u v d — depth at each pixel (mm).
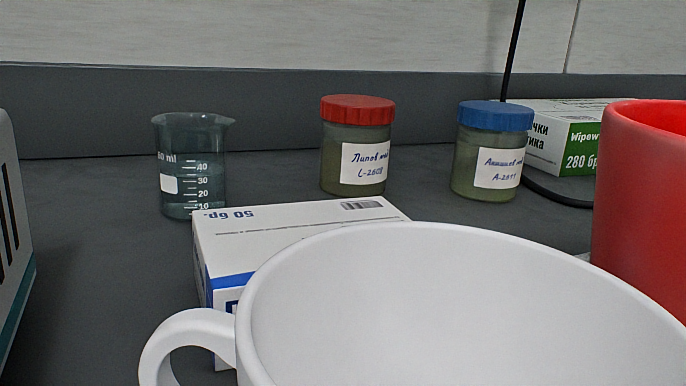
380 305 147
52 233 285
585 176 460
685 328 101
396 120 516
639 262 183
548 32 568
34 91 390
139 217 313
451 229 142
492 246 140
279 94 461
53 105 398
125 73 409
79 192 346
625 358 115
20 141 398
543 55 576
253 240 211
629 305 114
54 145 408
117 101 414
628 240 186
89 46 407
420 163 468
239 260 194
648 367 108
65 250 267
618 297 117
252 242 210
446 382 149
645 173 173
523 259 136
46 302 222
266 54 460
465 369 148
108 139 421
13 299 184
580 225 346
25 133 398
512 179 374
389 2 487
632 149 177
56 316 213
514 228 333
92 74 401
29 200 328
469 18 525
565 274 129
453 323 148
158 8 416
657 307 108
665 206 168
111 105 413
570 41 587
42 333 202
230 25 440
